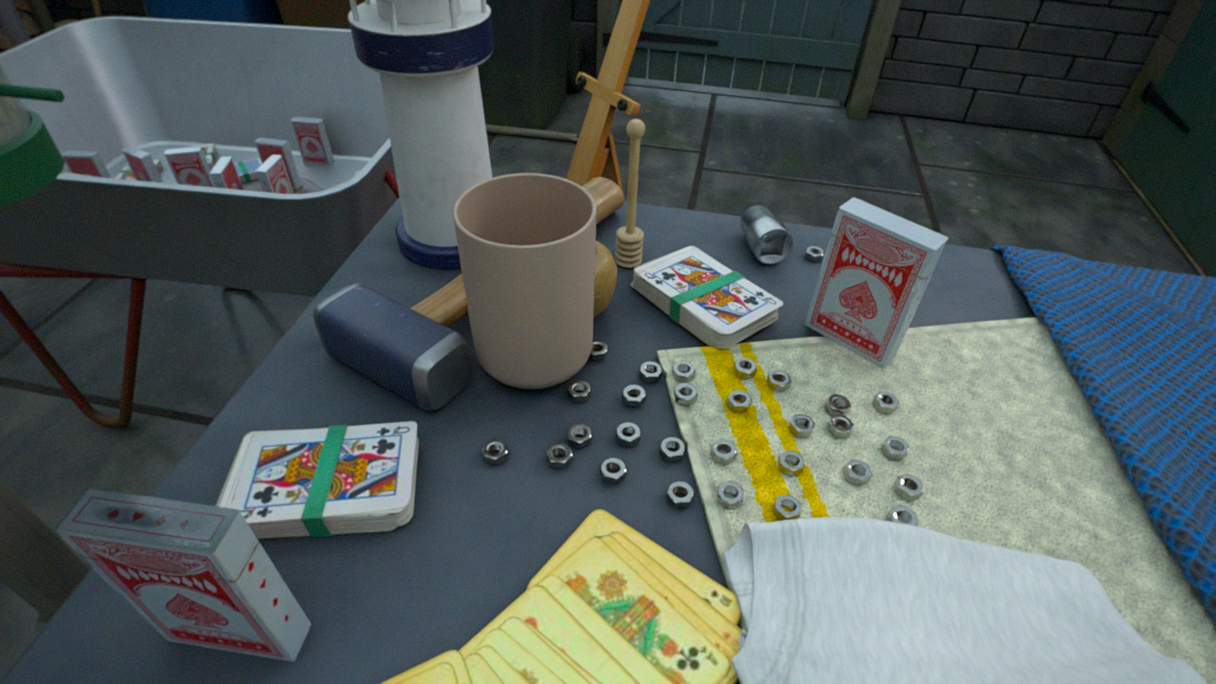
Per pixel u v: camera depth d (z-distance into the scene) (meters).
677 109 2.559
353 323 0.385
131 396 1.280
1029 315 0.474
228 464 0.358
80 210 0.904
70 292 1.649
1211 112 1.909
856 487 0.354
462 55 0.396
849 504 0.346
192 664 0.281
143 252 0.980
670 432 0.384
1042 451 0.376
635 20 1.301
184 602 0.254
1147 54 2.287
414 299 0.465
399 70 0.391
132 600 0.260
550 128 2.403
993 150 2.397
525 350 0.369
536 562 0.322
